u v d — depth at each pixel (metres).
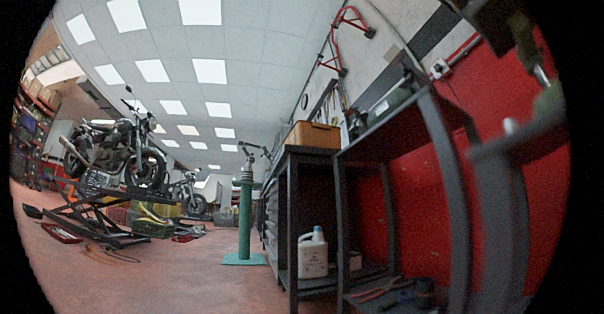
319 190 1.106
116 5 0.890
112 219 1.968
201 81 2.631
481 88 0.368
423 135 0.473
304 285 0.640
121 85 2.272
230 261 1.336
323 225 1.026
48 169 2.196
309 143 0.852
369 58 1.122
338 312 0.478
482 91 0.366
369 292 0.460
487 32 0.116
